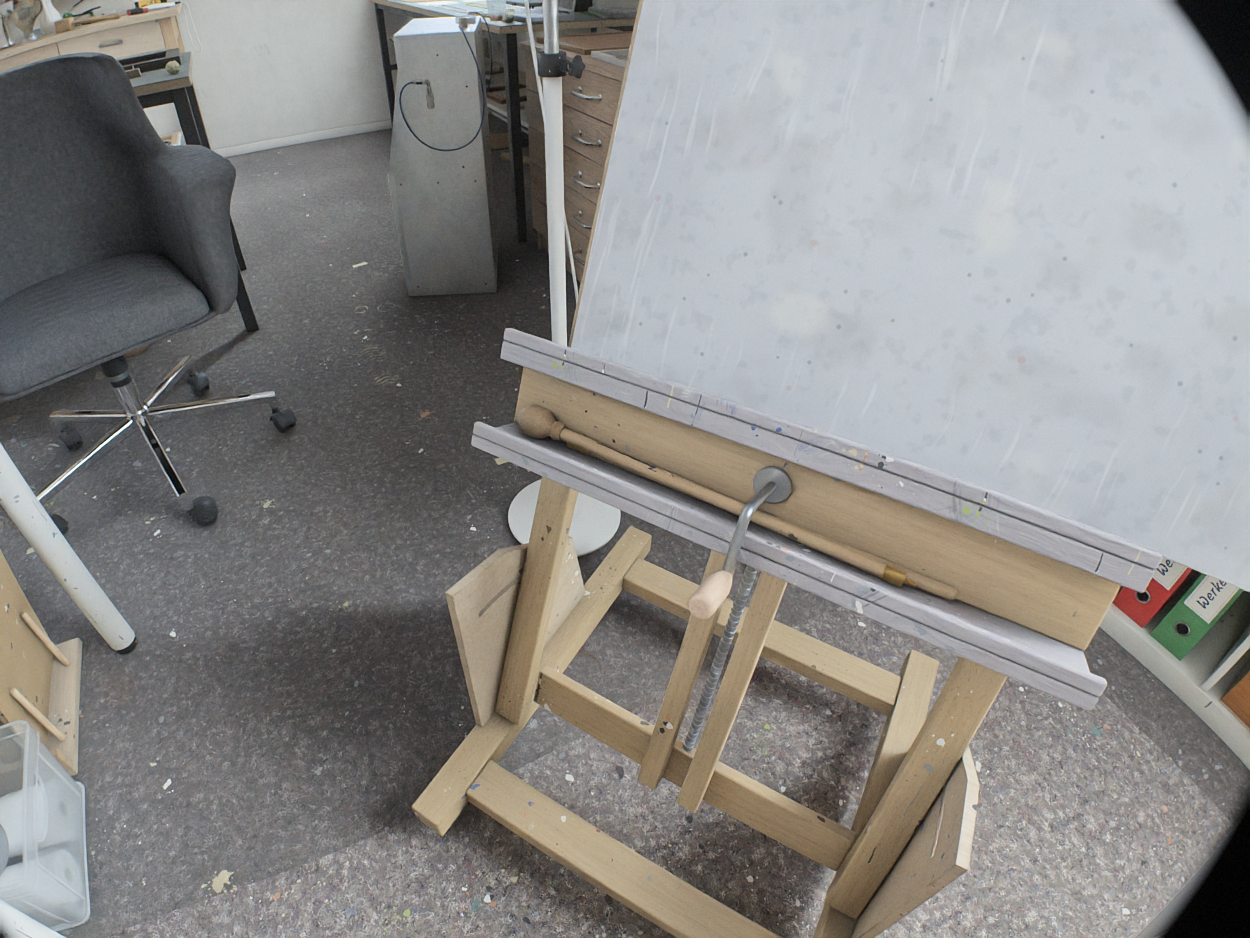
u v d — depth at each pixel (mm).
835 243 594
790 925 856
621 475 728
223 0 3290
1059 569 555
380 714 1109
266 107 3734
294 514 1477
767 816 821
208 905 861
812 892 889
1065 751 1030
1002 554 578
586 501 1478
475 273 2263
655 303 694
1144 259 475
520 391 805
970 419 570
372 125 4080
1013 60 489
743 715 1107
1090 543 495
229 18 3359
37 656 1072
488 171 2206
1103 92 461
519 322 2152
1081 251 498
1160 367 485
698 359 684
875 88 547
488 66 3355
